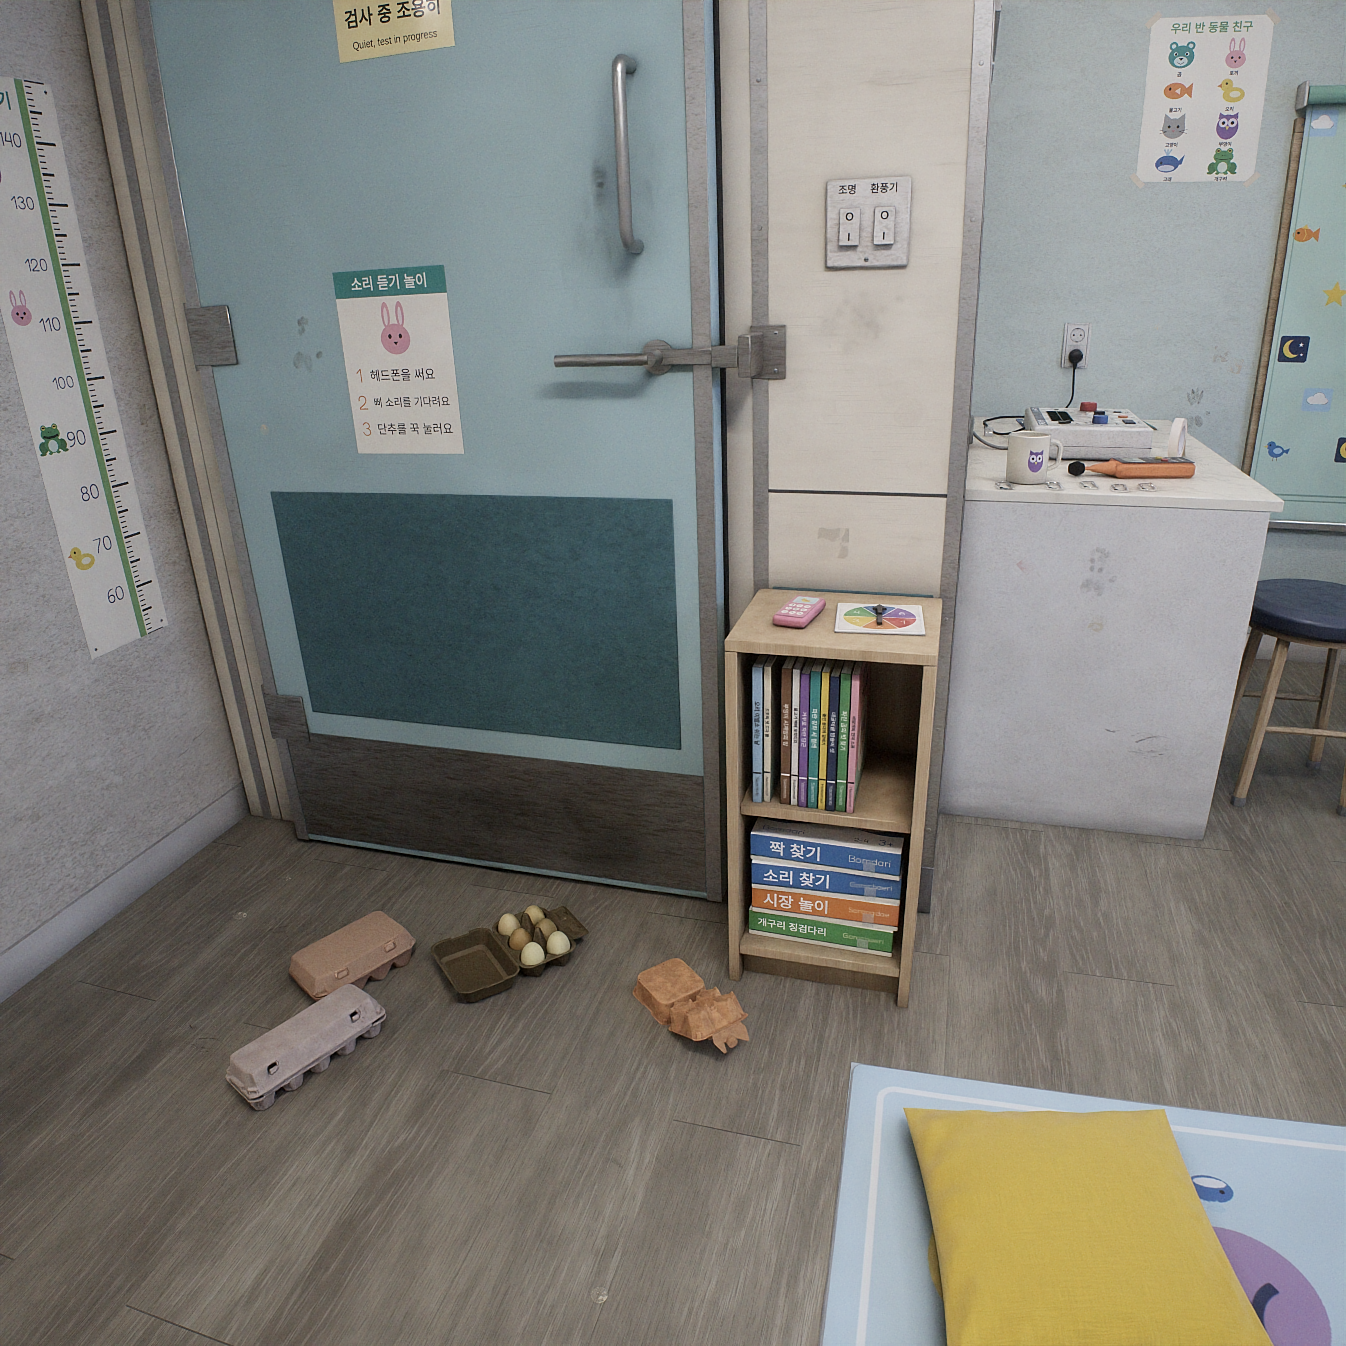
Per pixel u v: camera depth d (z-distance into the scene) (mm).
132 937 1748
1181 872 1825
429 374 1544
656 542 1542
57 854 1688
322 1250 1145
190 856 2003
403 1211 1197
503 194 1399
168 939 1741
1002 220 2586
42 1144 1297
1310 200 2330
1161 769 1893
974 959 1619
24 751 1609
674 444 1473
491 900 1833
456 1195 1219
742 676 1416
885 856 1451
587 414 1495
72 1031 1514
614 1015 1528
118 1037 1501
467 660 1736
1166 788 1905
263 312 1586
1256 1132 1242
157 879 1916
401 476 1632
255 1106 1348
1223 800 2068
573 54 1296
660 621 1594
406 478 1631
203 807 2044
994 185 2558
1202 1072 1355
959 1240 1058
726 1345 1024
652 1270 1113
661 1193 1214
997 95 2471
